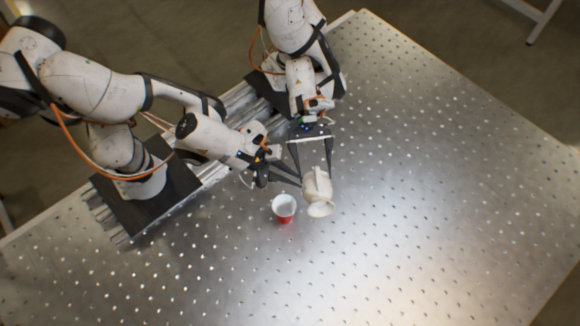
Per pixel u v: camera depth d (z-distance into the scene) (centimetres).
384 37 185.3
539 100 254.9
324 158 153.5
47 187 227.0
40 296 128.9
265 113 164.3
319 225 140.1
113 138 107.6
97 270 132.9
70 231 139.7
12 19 295.8
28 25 81.3
